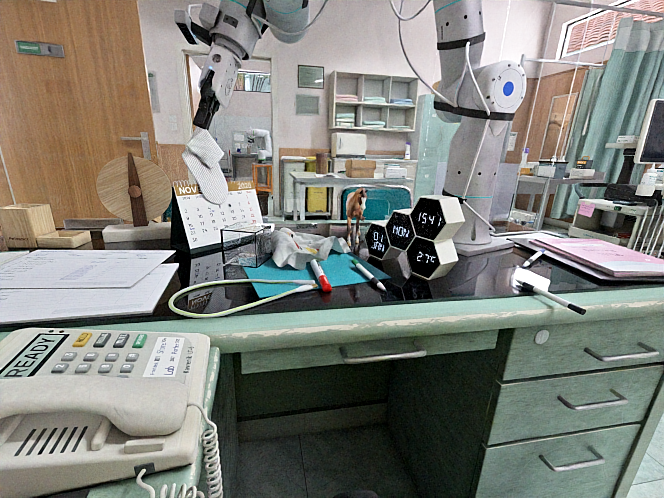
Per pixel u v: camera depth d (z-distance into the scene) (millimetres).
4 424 244
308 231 984
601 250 799
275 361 505
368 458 1093
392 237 702
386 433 1192
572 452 732
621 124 3501
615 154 3574
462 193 821
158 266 652
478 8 742
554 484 757
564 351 625
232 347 454
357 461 1082
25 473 233
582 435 720
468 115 769
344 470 1050
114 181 813
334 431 1193
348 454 1105
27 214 730
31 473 234
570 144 4119
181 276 617
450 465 804
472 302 564
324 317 498
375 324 492
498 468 698
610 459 769
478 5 740
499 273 683
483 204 822
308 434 1178
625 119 3464
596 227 2396
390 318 502
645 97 3343
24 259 665
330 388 1137
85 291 534
